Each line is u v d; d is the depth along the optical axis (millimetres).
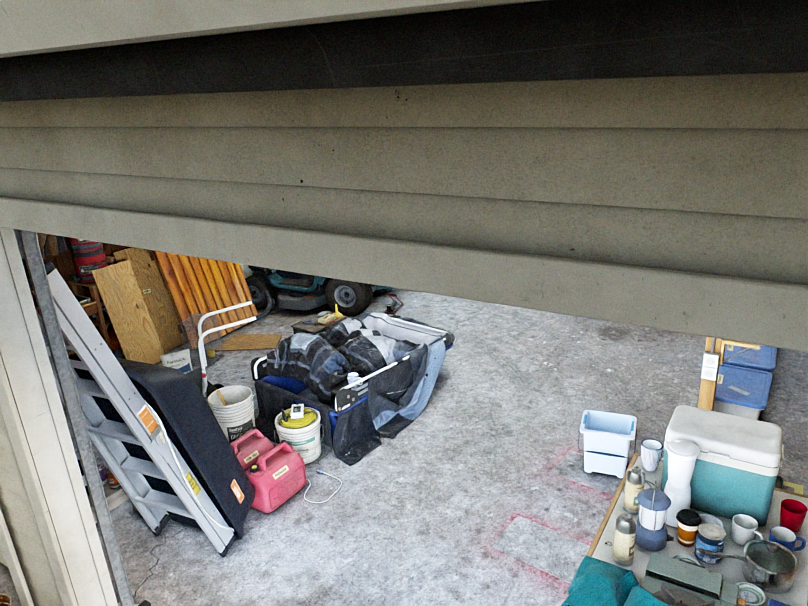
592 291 984
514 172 1027
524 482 4038
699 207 895
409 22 670
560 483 4009
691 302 910
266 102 1251
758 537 2300
